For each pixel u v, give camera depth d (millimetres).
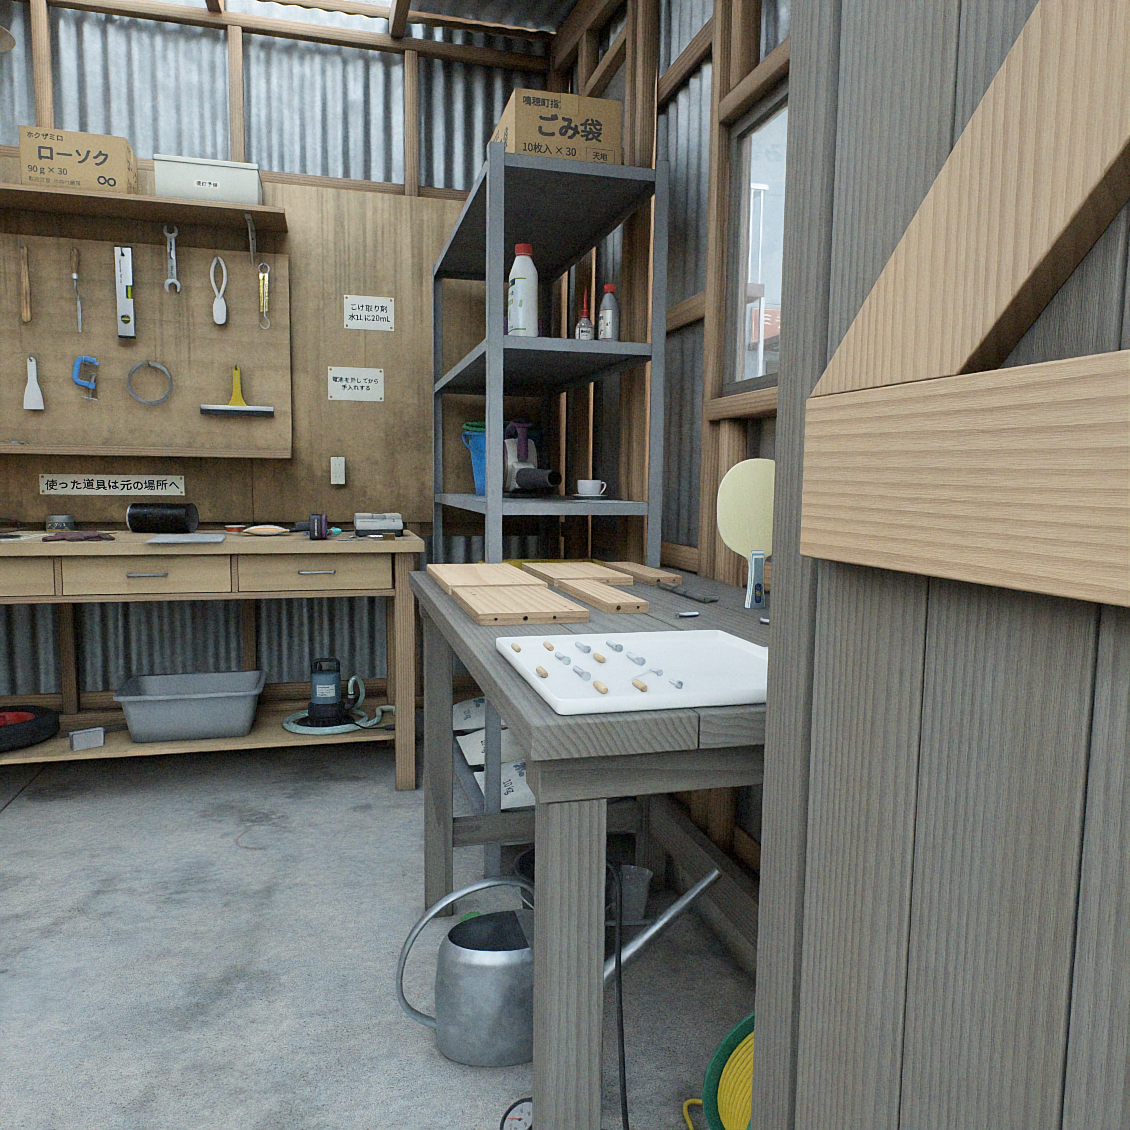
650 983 1751
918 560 447
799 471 630
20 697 3058
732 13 1819
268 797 2738
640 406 2444
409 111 3153
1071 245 370
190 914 2003
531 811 2077
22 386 2885
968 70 440
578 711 796
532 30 3320
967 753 449
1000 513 394
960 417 417
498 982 1479
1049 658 399
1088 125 349
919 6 474
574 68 3245
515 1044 1494
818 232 601
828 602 565
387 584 2737
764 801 713
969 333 413
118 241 2942
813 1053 591
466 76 3261
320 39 3069
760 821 1919
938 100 461
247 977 1754
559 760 828
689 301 2177
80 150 2695
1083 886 383
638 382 2435
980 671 439
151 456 3004
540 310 3337
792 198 657
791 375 662
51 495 2966
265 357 3071
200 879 2177
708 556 1990
